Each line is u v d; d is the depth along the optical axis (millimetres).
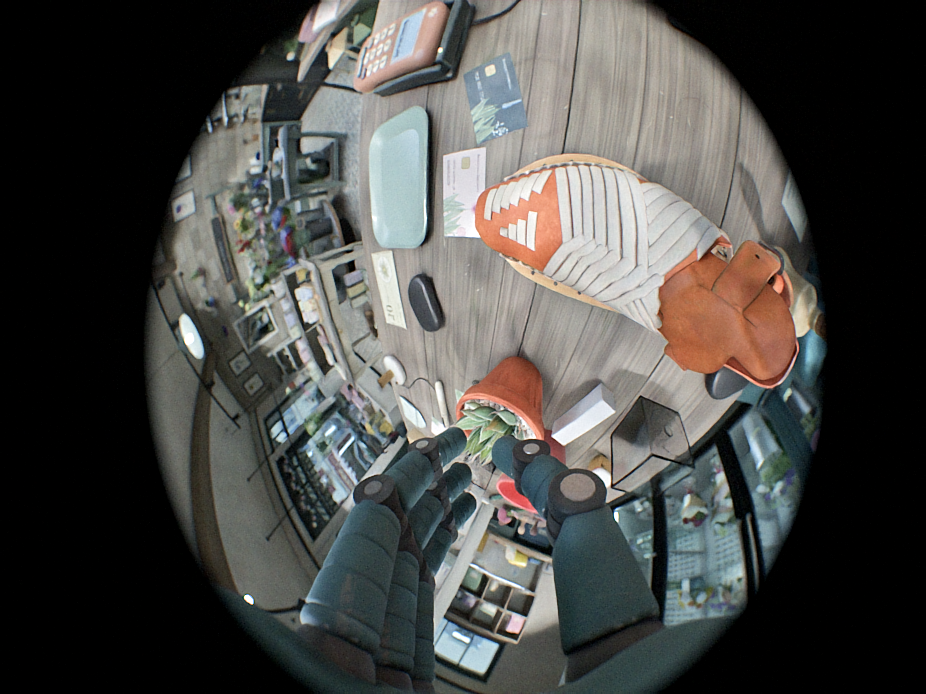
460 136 126
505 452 90
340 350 1184
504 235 112
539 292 178
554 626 906
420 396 415
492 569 1497
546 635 827
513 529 1566
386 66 65
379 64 62
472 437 187
